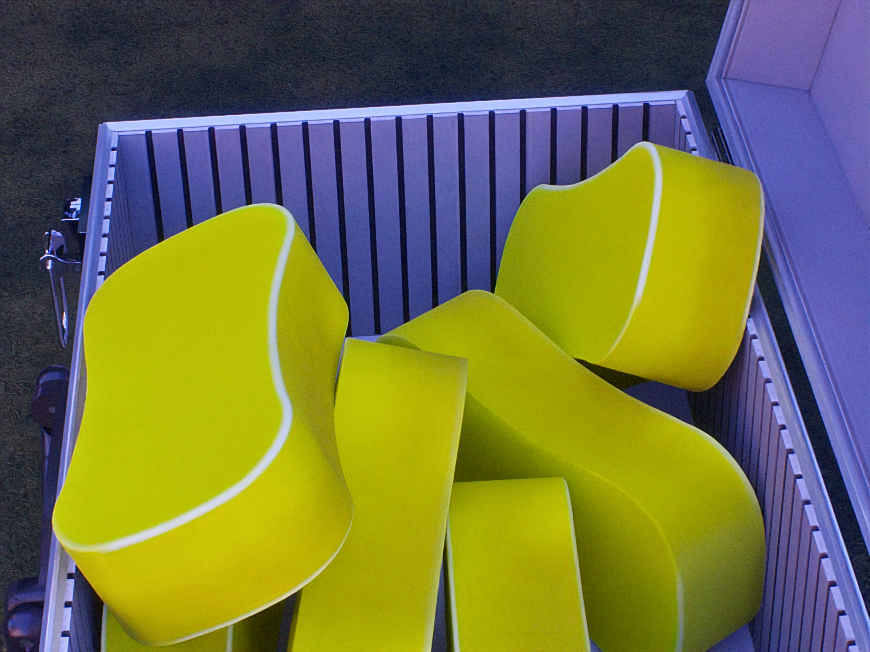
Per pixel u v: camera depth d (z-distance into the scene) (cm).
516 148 99.5
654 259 83.5
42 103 126.9
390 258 102.6
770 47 97.7
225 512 70.0
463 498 80.6
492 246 102.9
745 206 85.1
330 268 102.7
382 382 80.3
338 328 83.0
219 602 71.8
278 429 71.2
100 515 72.2
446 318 90.3
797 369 104.0
